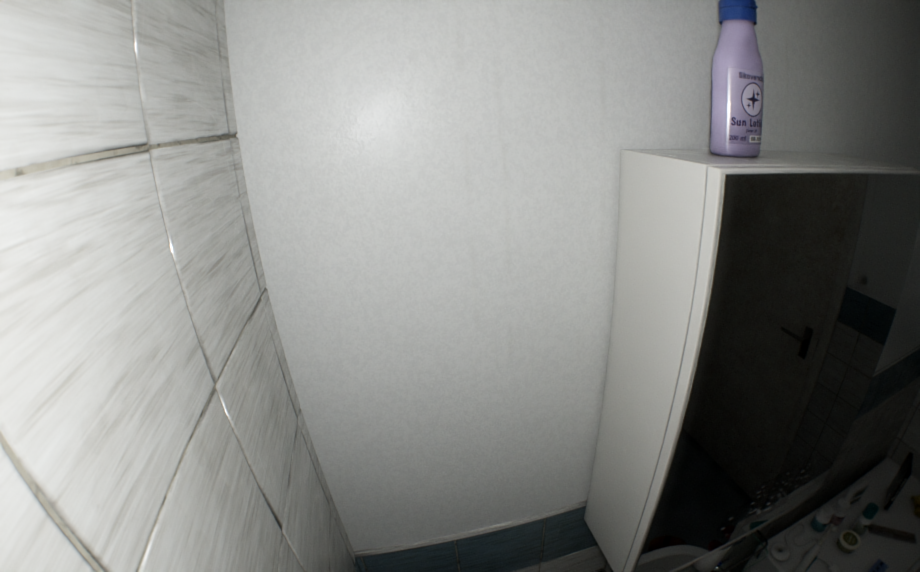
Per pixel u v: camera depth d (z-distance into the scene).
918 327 0.826
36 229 0.104
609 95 0.416
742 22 0.325
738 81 0.342
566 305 0.496
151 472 0.151
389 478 0.535
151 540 0.137
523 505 0.615
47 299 0.107
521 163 0.424
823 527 0.880
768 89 0.454
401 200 0.411
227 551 0.200
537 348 0.509
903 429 1.053
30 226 0.101
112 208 0.153
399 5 0.343
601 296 0.503
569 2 0.372
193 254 0.240
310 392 0.463
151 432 0.160
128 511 0.127
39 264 0.104
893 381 0.876
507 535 0.632
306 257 0.409
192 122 0.248
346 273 0.424
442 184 0.414
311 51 0.342
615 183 0.454
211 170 0.282
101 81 0.141
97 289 0.138
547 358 0.518
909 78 0.511
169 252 0.207
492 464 0.565
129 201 0.168
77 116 0.126
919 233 0.672
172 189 0.216
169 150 0.213
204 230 0.262
